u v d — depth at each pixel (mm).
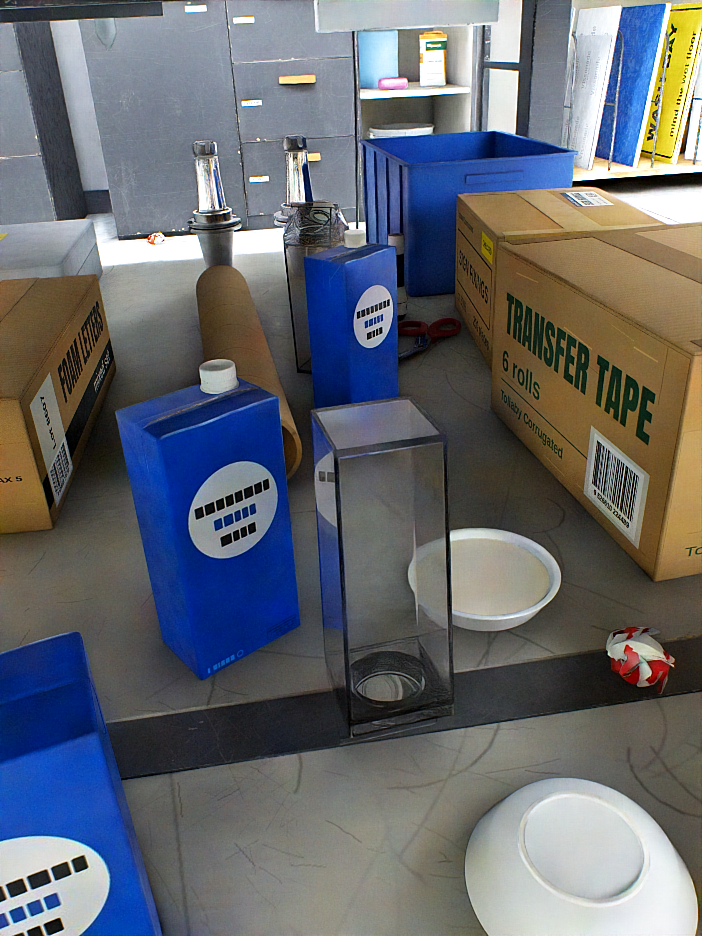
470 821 455
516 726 515
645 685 530
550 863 399
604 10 3140
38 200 2835
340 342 865
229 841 450
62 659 303
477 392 995
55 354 815
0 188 2797
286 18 2723
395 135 3120
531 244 837
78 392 894
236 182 2951
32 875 286
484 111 3528
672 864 399
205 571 529
